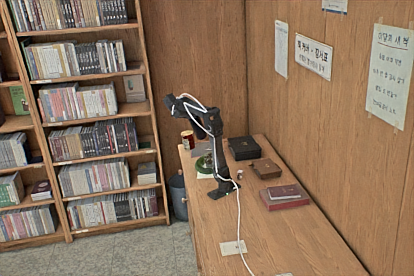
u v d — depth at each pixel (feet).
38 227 9.639
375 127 4.376
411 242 4.035
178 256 9.113
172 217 10.533
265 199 6.304
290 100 6.988
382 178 4.379
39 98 8.449
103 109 8.737
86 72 8.355
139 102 9.511
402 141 3.935
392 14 3.846
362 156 4.740
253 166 7.443
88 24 7.988
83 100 8.583
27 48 7.982
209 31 9.382
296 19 6.240
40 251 9.679
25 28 7.836
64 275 8.851
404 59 3.743
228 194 6.752
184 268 8.743
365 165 4.700
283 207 6.248
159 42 9.285
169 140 10.339
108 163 9.311
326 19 5.216
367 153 4.617
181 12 9.102
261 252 5.365
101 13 7.946
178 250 9.302
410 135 3.802
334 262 5.113
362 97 4.562
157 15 9.038
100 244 9.729
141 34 8.151
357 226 5.121
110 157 9.147
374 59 4.225
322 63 5.470
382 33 4.033
